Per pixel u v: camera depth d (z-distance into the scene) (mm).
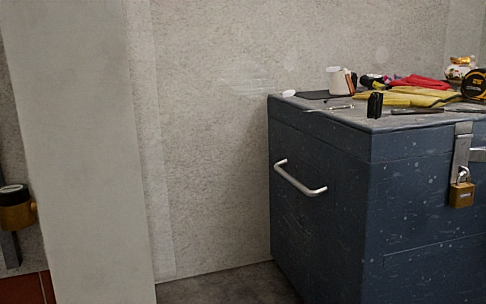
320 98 1180
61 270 465
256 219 1571
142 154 1361
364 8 1475
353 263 915
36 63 401
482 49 1696
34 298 1374
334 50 1482
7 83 1177
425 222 895
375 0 1480
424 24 1573
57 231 452
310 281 1170
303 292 1233
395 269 905
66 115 422
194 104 1371
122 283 494
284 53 1424
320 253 1081
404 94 1055
